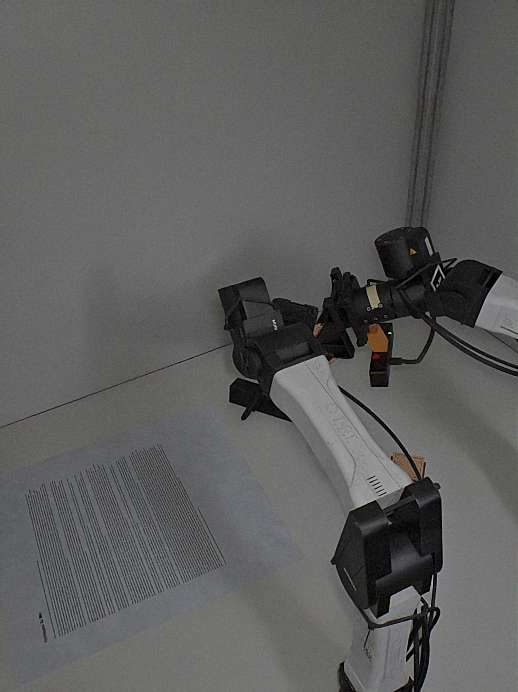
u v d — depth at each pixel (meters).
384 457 0.648
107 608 1.053
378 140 1.487
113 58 1.116
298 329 0.749
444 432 1.327
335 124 1.408
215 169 1.323
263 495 1.220
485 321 0.856
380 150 1.505
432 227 1.639
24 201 1.170
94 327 1.380
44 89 1.089
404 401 1.405
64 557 1.133
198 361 1.545
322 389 0.696
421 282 0.905
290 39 1.255
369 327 0.999
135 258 1.341
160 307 1.436
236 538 1.148
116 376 1.477
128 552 1.135
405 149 1.540
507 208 1.402
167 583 1.084
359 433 0.665
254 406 0.910
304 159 1.416
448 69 1.420
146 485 1.252
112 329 1.405
